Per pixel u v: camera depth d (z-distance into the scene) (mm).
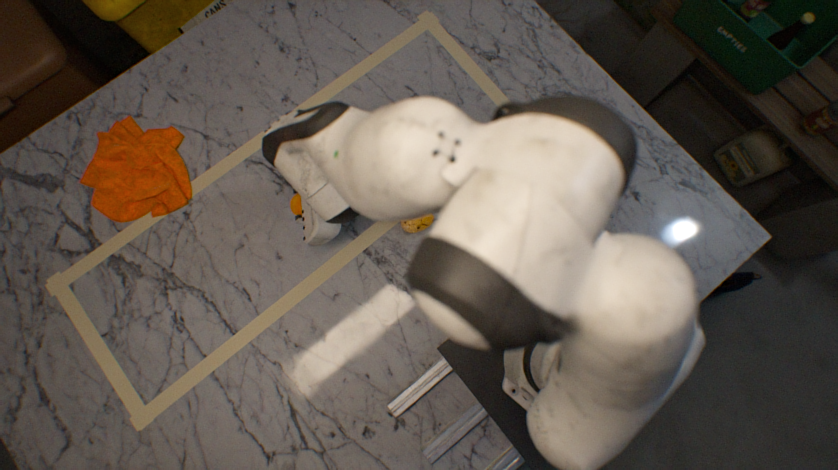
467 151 338
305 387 899
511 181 299
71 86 1130
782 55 1282
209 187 993
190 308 936
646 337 299
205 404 894
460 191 326
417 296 315
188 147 1015
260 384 901
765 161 1650
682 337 311
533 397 799
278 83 1048
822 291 1751
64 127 1028
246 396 897
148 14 1149
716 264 946
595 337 319
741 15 1496
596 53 1988
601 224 318
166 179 981
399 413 859
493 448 872
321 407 891
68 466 871
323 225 792
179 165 981
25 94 1065
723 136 1896
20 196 993
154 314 934
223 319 930
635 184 986
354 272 949
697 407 1663
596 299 310
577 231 297
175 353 916
